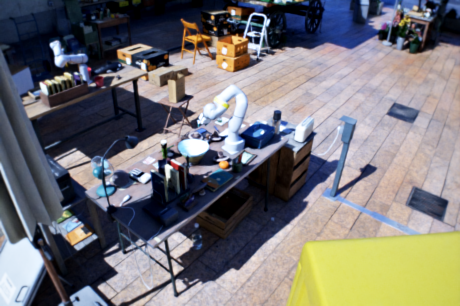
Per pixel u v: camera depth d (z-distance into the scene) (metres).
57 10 8.450
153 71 5.552
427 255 1.106
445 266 1.064
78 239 2.547
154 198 2.154
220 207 3.101
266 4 6.495
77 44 6.304
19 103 1.267
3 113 1.145
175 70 5.738
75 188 2.435
